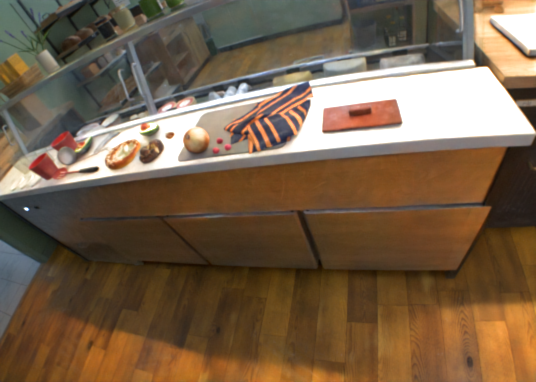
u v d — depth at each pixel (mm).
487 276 1121
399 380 998
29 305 1940
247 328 1336
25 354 1635
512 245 1159
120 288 1754
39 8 2035
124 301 1675
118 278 1817
